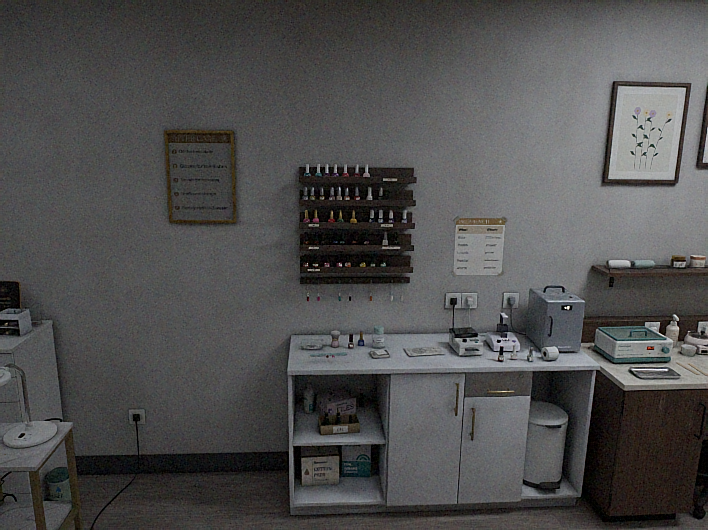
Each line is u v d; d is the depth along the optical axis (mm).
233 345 2960
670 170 2894
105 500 2851
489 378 2598
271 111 2711
